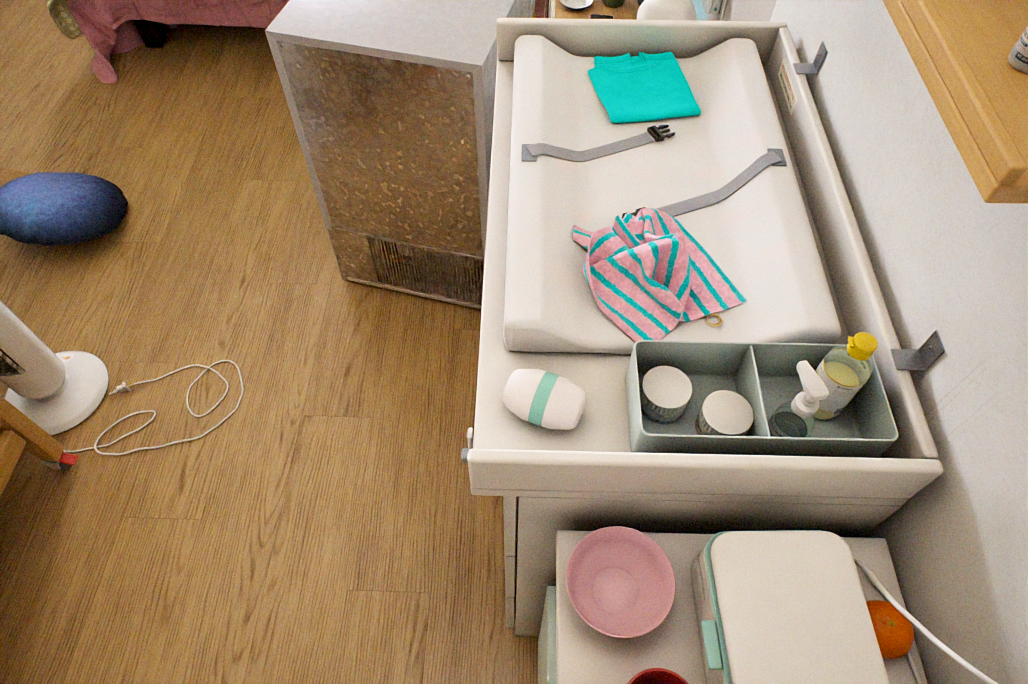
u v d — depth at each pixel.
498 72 1.343
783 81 1.254
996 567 0.727
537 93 1.191
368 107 1.568
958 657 0.641
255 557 1.688
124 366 2.002
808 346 0.882
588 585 0.863
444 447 1.853
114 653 1.567
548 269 0.977
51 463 1.759
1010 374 0.712
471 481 0.843
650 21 1.291
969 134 0.529
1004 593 0.715
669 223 1.059
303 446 1.856
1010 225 0.717
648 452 0.846
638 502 0.881
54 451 1.726
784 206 1.036
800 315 0.926
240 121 2.621
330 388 1.958
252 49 2.884
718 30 1.293
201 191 2.409
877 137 0.990
